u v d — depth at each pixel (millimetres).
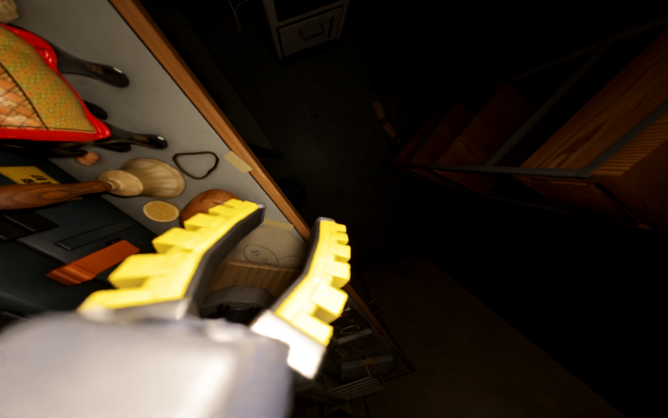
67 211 209
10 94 116
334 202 1280
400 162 1146
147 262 51
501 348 830
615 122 351
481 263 1433
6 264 155
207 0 698
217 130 236
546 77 1090
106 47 184
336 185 1217
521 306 1063
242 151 253
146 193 226
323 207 1286
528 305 1057
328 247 82
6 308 149
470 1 406
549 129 768
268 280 369
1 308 149
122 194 208
